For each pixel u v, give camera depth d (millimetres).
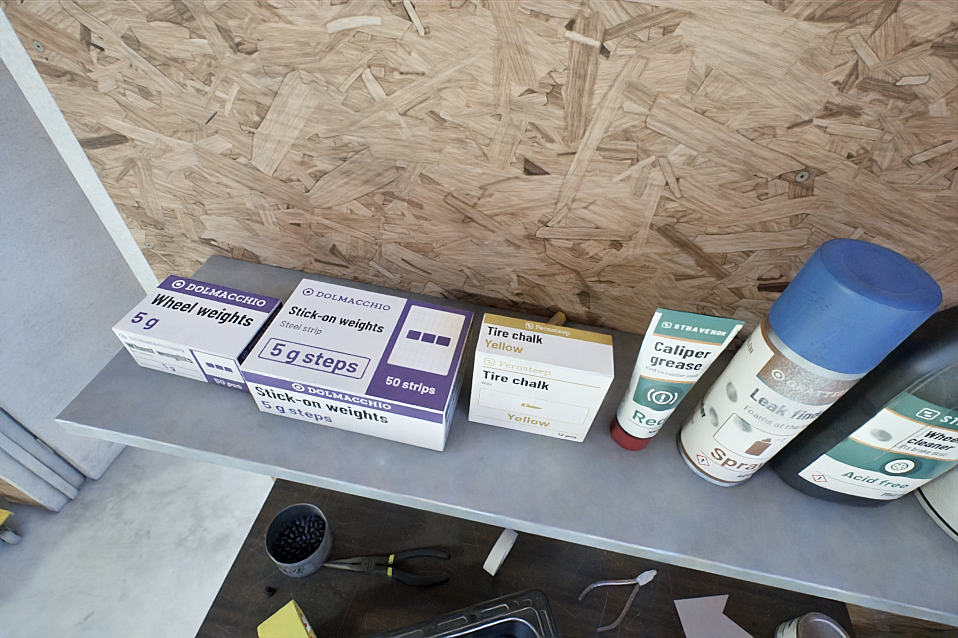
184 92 387
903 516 370
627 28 299
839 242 266
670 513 356
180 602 1420
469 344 419
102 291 1508
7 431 1350
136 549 1510
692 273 423
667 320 302
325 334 374
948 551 353
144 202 484
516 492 357
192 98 390
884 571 339
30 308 1300
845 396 324
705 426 357
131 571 1466
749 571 332
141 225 510
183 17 345
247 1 329
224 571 1487
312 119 384
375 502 814
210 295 407
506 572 753
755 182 354
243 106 387
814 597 765
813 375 273
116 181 471
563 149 363
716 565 334
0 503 1572
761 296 428
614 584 750
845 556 344
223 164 432
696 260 413
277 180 434
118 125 422
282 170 425
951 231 354
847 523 362
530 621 591
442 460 371
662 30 297
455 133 370
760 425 316
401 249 466
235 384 393
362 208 439
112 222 515
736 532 350
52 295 1353
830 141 325
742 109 320
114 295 1555
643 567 776
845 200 352
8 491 1485
